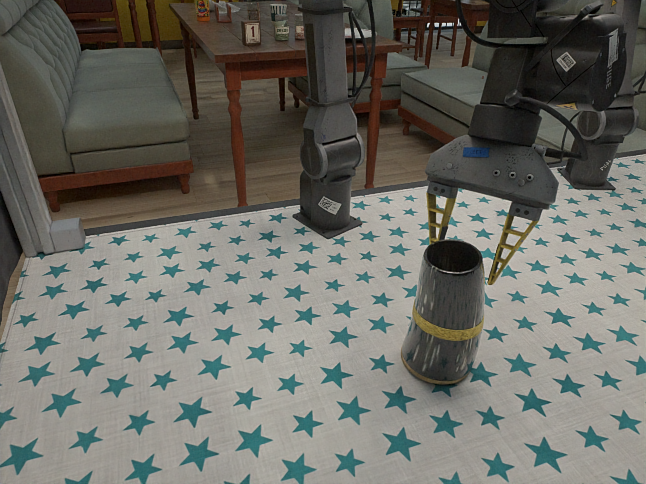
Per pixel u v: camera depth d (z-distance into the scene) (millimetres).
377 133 2293
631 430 475
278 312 617
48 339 569
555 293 659
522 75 435
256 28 1947
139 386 512
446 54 5644
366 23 3555
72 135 2128
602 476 434
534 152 447
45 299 631
